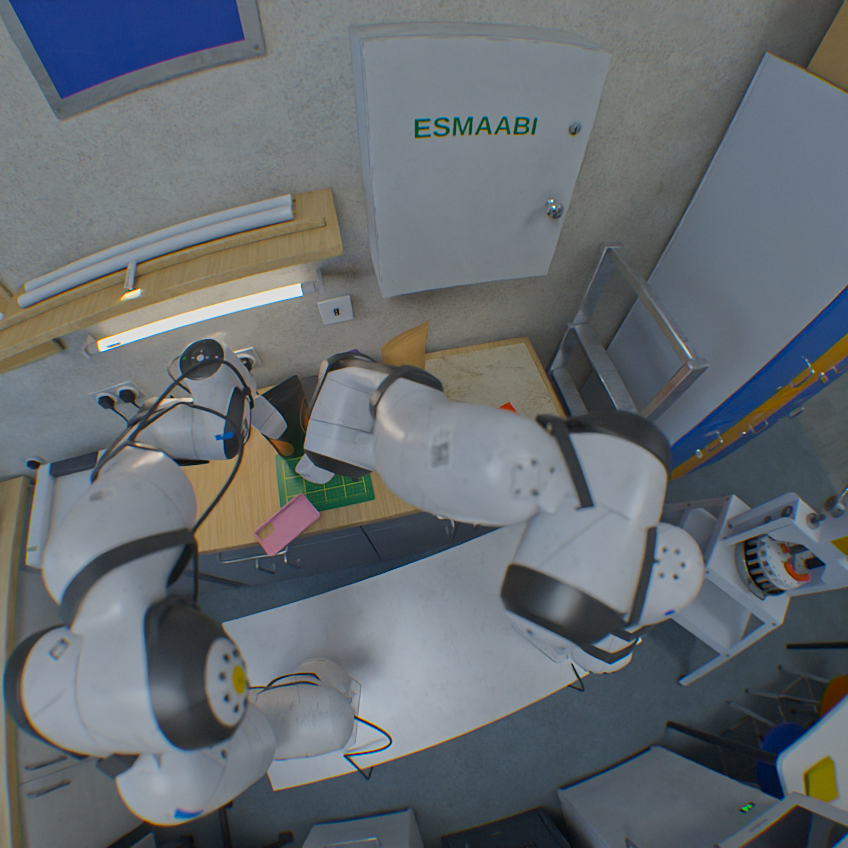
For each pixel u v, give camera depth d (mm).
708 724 1299
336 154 590
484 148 503
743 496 1852
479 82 409
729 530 1200
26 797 640
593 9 413
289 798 1195
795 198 527
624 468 286
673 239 909
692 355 695
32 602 1008
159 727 181
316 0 360
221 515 913
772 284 648
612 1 400
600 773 1244
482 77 403
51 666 185
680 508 1579
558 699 1422
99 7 267
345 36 415
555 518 290
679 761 1047
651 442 295
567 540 273
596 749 1300
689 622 1276
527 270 759
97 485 270
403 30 370
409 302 978
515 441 284
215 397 505
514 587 282
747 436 1451
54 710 170
